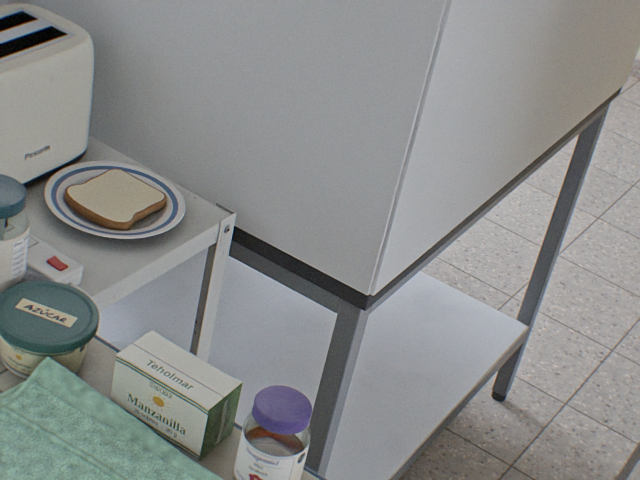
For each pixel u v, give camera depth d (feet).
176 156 6.209
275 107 5.792
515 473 9.345
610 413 10.167
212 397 4.355
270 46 5.682
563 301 11.384
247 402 8.243
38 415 4.409
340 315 6.117
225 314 8.967
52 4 6.262
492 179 6.799
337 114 5.632
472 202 6.662
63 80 5.614
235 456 4.485
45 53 5.510
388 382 8.705
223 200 6.158
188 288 9.131
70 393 4.499
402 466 8.099
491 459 9.422
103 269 5.371
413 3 5.232
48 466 4.228
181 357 4.498
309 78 5.638
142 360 4.441
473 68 5.750
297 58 5.631
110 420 4.456
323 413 6.410
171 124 6.150
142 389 4.438
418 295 9.641
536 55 6.511
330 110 5.643
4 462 4.200
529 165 7.418
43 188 5.786
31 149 5.630
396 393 8.624
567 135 7.901
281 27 5.613
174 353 4.508
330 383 6.311
